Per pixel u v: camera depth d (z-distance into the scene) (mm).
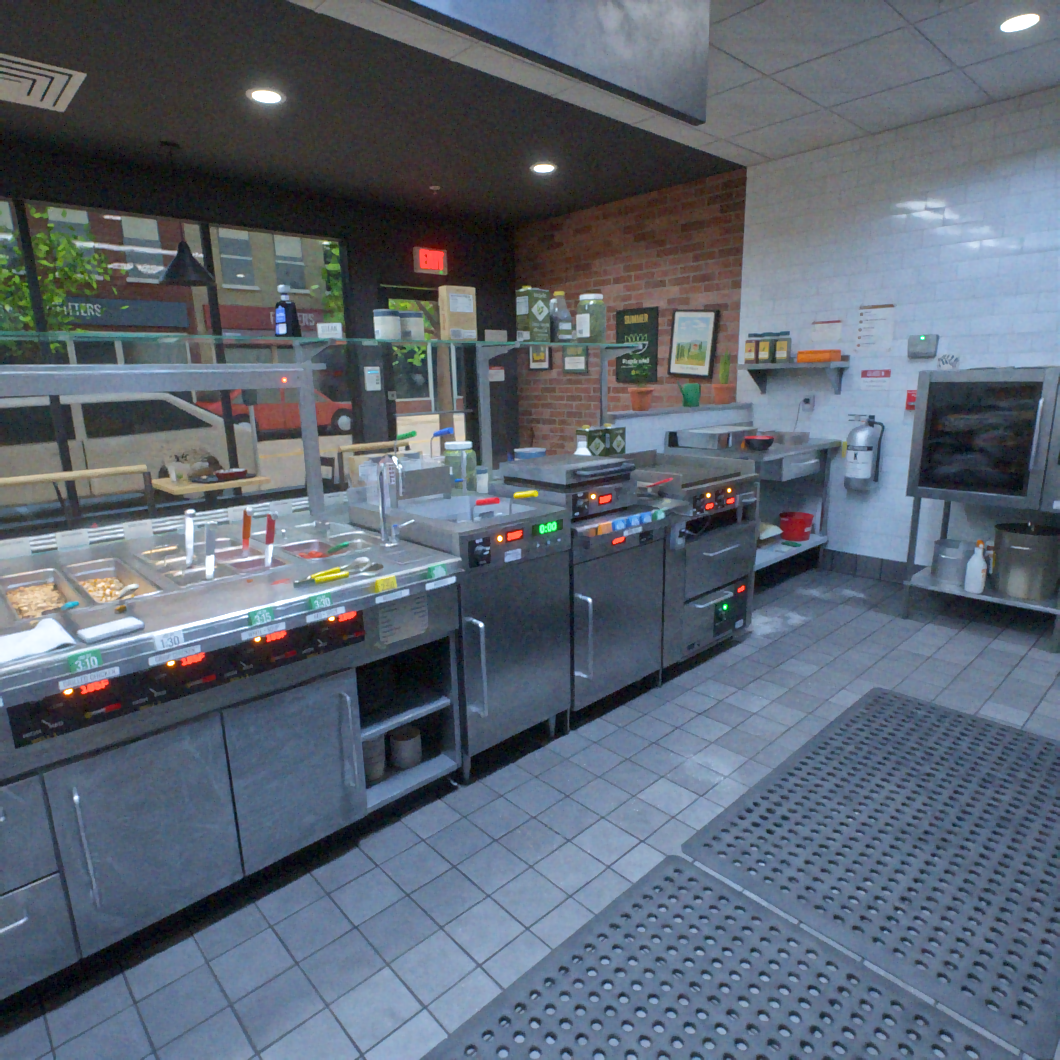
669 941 1658
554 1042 1417
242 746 1706
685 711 2805
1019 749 2449
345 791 1938
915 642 3451
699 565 3052
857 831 2047
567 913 1769
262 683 1719
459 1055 1392
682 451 4190
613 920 1726
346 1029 1469
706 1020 1455
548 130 3869
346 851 2021
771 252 4632
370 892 1857
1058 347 3591
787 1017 1457
